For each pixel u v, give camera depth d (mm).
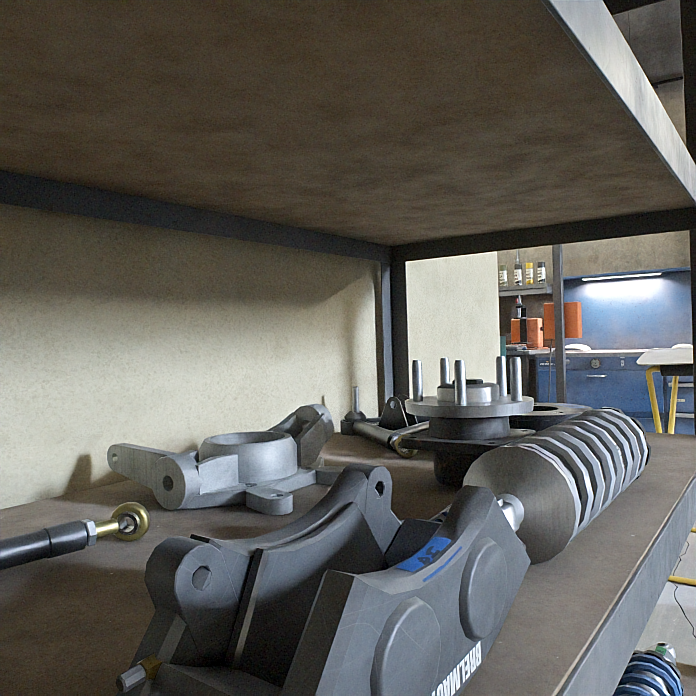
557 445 469
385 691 218
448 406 640
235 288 944
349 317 1186
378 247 1233
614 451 537
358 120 535
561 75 451
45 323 700
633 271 4830
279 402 1020
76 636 348
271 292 1009
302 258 1075
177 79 439
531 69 440
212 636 260
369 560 338
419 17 363
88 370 743
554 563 439
